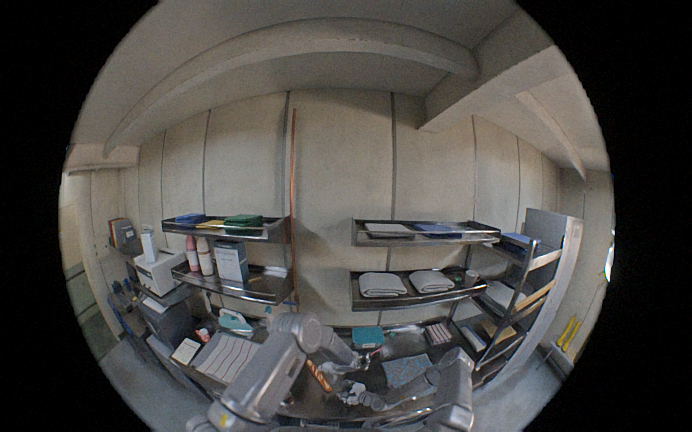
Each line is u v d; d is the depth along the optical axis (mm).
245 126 834
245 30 282
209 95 644
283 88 763
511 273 941
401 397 332
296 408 450
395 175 865
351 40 313
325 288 987
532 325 513
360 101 801
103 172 570
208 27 190
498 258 937
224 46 301
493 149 804
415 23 263
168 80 310
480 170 837
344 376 672
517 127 647
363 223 908
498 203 867
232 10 164
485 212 882
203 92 590
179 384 621
